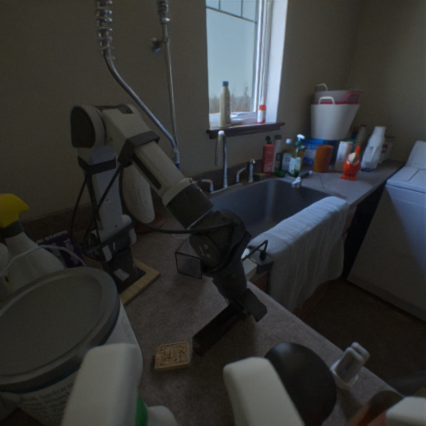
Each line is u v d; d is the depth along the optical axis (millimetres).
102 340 238
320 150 1311
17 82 557
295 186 1136
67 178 730
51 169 689
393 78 1495
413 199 1134
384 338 1231
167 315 458
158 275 562
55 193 723
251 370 116
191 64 855
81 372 116
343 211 861
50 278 303
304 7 1125
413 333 1242
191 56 842
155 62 767
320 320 1372
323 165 1339
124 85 547
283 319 438
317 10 1200
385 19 1405
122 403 112
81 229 806
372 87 1617
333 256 993
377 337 1241
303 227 718
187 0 748
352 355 277
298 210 1226
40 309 257
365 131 1699
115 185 410
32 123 613
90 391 106
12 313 252
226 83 1004
